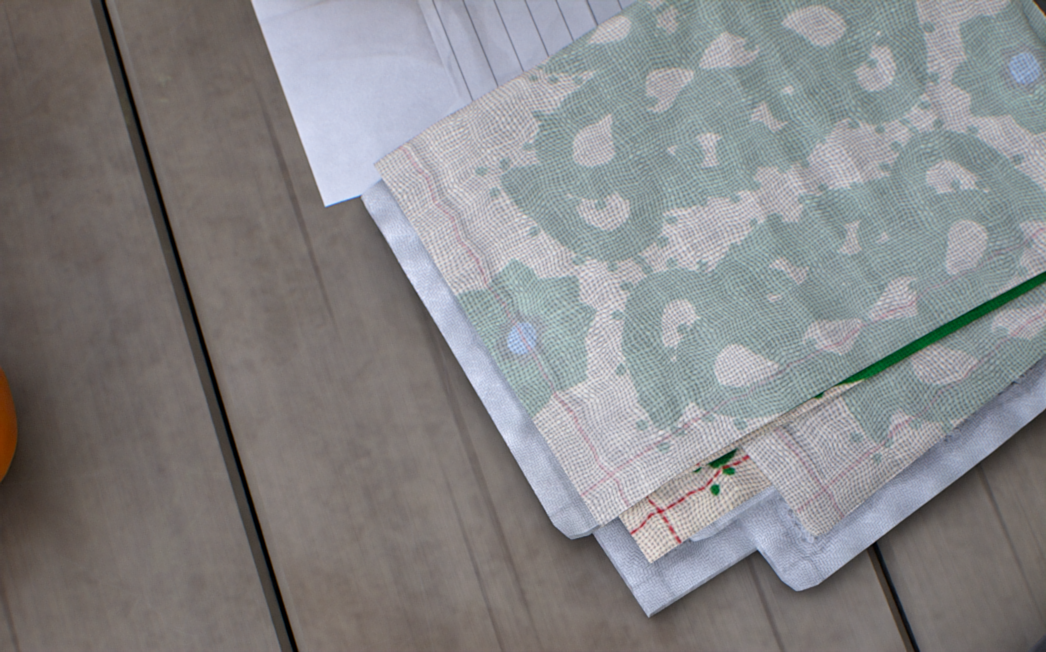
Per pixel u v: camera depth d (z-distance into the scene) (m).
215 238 0.464
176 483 0.447
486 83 0.477
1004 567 0.445
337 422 0.451
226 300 0.459
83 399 0.452
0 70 0.476
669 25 0.454
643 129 0.451
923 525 0.447
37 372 0.454
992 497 0.449
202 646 0.436
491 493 0.447
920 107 0.455
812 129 0.453
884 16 0.456
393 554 0.443
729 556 0.440
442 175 0.451
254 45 0.479
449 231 0.448
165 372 0.454
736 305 0.440
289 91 0.475
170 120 0.473
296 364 0.455
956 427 0.445
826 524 0.438
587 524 0.437
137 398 0.452
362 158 0.470
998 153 0.452
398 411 0.452
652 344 0.436
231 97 0.475
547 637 0.438
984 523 0.447
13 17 0.481
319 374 0.455
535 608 0.440
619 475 0.433
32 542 0.442
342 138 0.472
